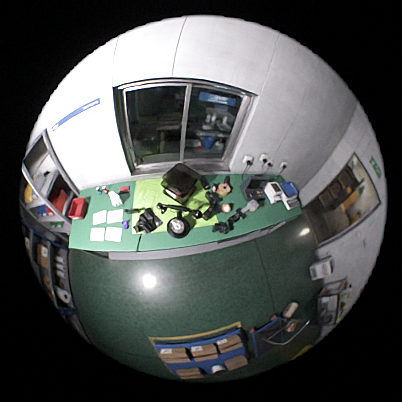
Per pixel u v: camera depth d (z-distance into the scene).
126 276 1.148
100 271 1.039
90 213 0.703
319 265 1.270
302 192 2.244
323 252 1.500
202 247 1.452
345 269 0.693
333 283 0.848
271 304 1.141
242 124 0.827
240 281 1.388
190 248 1.419
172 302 1.093
